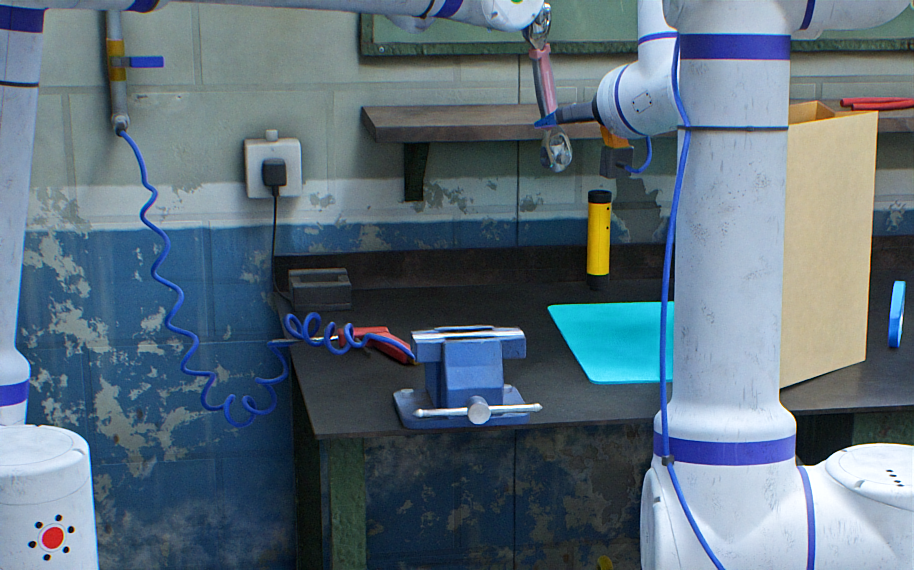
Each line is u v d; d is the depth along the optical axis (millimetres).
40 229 3110
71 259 3139
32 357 3186
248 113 3110
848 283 2871
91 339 3195
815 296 2816
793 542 2180
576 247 3289
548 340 3001
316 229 3205
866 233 2876
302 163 3159
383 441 3371
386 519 3428
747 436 2148
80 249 3135
